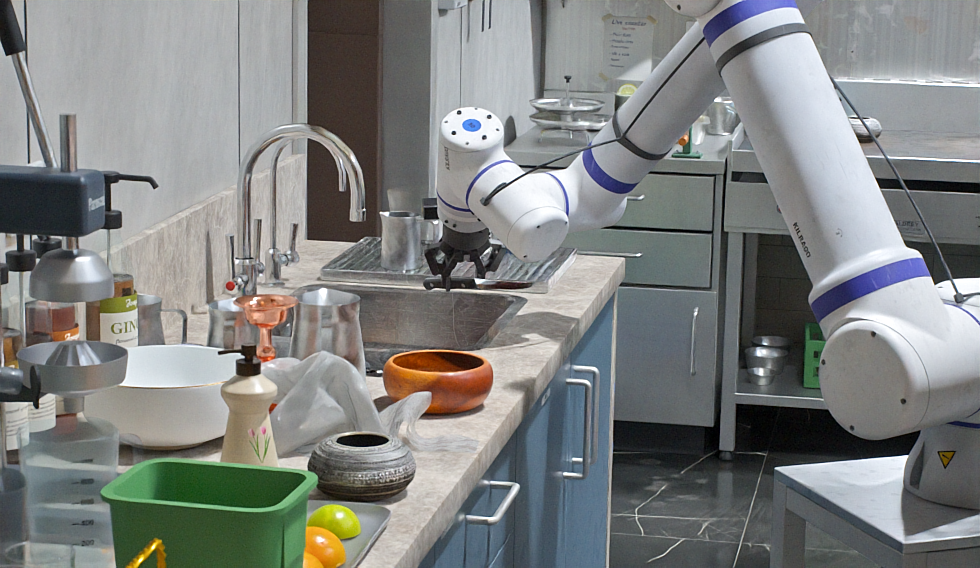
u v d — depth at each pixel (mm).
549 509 3573
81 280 2492
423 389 3031
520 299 3795
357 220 3627
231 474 2283
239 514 2137
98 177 2513
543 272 3935
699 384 6259
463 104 5780
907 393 2837
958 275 6753
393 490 2662
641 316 6252
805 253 2968
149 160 3477
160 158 3527
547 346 3468
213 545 2161
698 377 6255
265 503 2279
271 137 3629
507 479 3184
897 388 2846
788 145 2964
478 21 5905
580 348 3798
